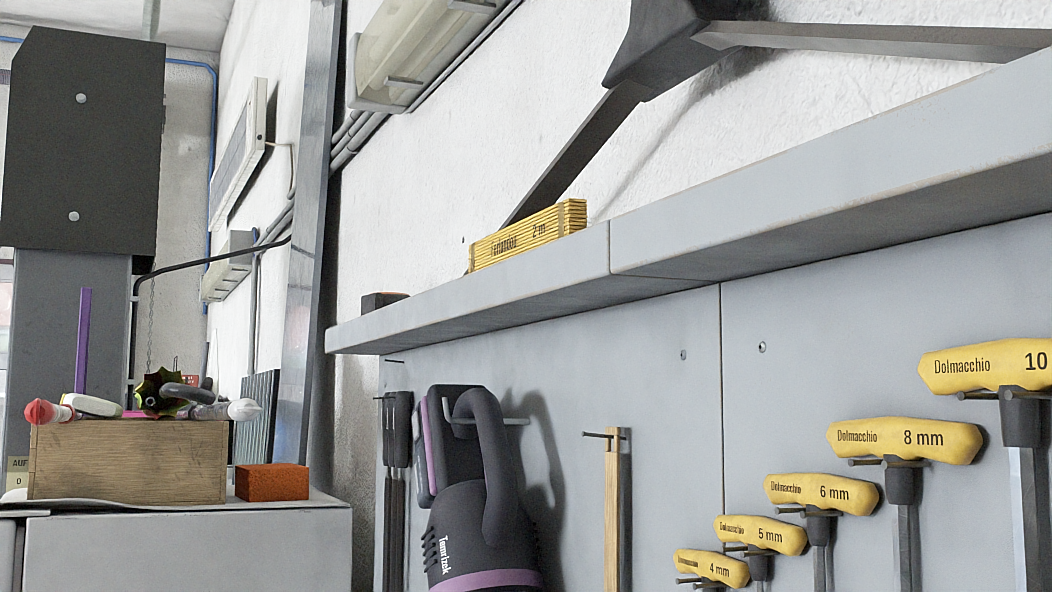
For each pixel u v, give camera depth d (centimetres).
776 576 63.6
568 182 90.5
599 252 69.5
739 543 67.5
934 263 52.6
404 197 165.0
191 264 244.8
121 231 230.4
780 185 50.6
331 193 225.3
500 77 124.9
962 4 56.0
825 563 59.3
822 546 58.3
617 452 81.8
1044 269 46.3
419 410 107.9
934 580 51.5
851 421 56.1
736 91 76.6
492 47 128.4
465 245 134.3
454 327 110.3
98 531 146.7
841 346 59.0
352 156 206.2
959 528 50.1
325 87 218.8
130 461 154.7
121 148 232.4
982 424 49.1
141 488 154.9
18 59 226.1
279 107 311.2
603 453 86.9
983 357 47.2
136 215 232.1
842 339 58.9
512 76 120.9
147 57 236.9
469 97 136.1
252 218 362.1
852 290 58.3
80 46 231.4
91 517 146.6
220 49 535.9
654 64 74.9
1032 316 46.7
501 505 91.2
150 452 156.0
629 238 65.5
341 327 148.9
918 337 53.3
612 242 67.7
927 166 41.4
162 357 513.7
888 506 54.8
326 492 213.8
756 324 67.0
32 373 222.9
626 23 93.8
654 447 78.7
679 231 59.6
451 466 100.7
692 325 74.4
